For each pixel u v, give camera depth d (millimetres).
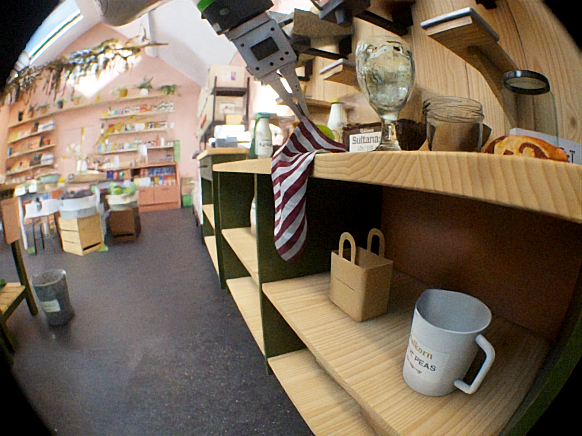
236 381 859
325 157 343
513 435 114
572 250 343
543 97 345
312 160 376
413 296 709
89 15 2783
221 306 1432
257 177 746
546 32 250
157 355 935
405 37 690
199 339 1103
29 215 1718
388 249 969
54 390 491
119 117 4386
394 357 458
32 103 3021
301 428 650
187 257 2213
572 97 265
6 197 704
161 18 2795
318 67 1227
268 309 848
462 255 667
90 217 2156
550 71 298
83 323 1013
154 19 2874
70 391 541
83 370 689
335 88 1121
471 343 295
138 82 4279
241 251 1124
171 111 4826
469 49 322
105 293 1394
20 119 2810
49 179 2016
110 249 2298
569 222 351
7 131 2695
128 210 2624
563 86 279
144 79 4465
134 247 2416
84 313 1108
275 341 887
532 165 113
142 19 2795
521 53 355
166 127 4820
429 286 764
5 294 662
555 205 101
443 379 319
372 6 610
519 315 479
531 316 443
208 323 1247
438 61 606
